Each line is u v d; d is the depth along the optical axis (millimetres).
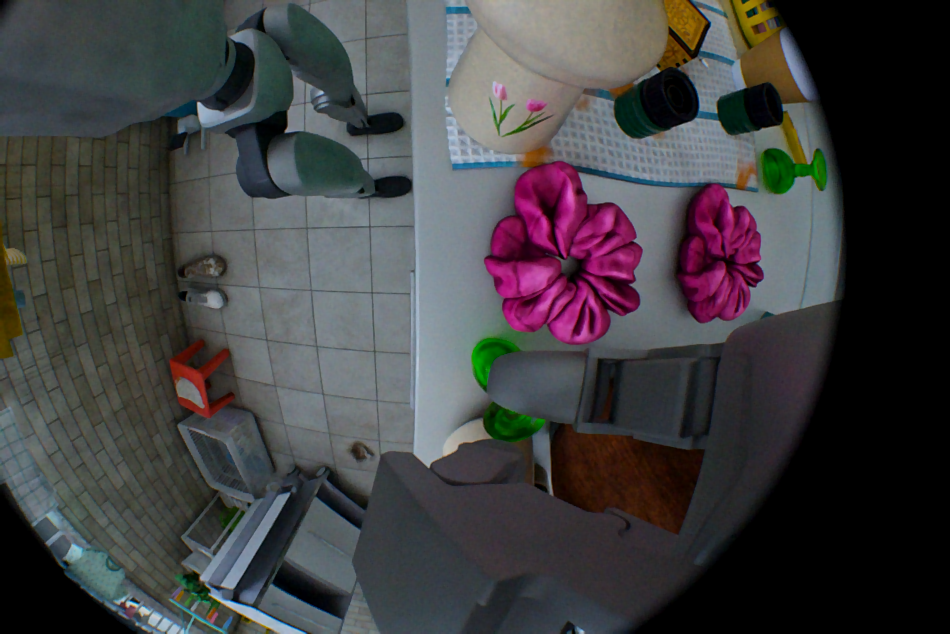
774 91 72
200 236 1235
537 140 141
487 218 186
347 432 1250
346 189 518
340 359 1189
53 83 83
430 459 222
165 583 624
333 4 971
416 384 213
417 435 220
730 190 140
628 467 95
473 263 192
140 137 1022
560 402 71
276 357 1250
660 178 154
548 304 160
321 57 431
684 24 97
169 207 1252
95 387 757
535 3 50
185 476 1110
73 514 418
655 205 160
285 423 1314
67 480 474
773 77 70
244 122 328
